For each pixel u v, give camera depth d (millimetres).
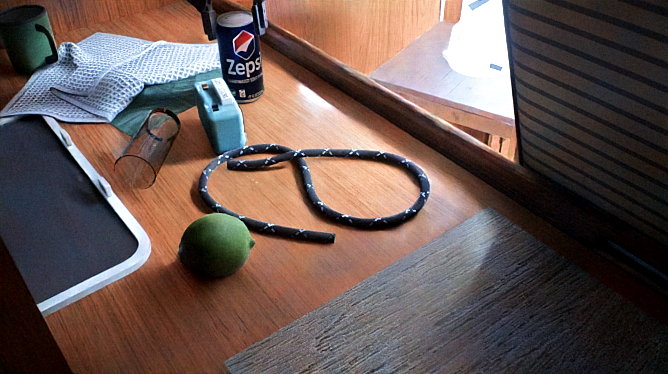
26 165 718
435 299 535
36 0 1014
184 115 815
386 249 592
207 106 709
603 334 498
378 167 706
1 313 366
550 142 567
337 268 572
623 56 414
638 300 530
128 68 925
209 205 643
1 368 387
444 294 540
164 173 704
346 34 1502
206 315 527
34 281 558
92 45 1012
